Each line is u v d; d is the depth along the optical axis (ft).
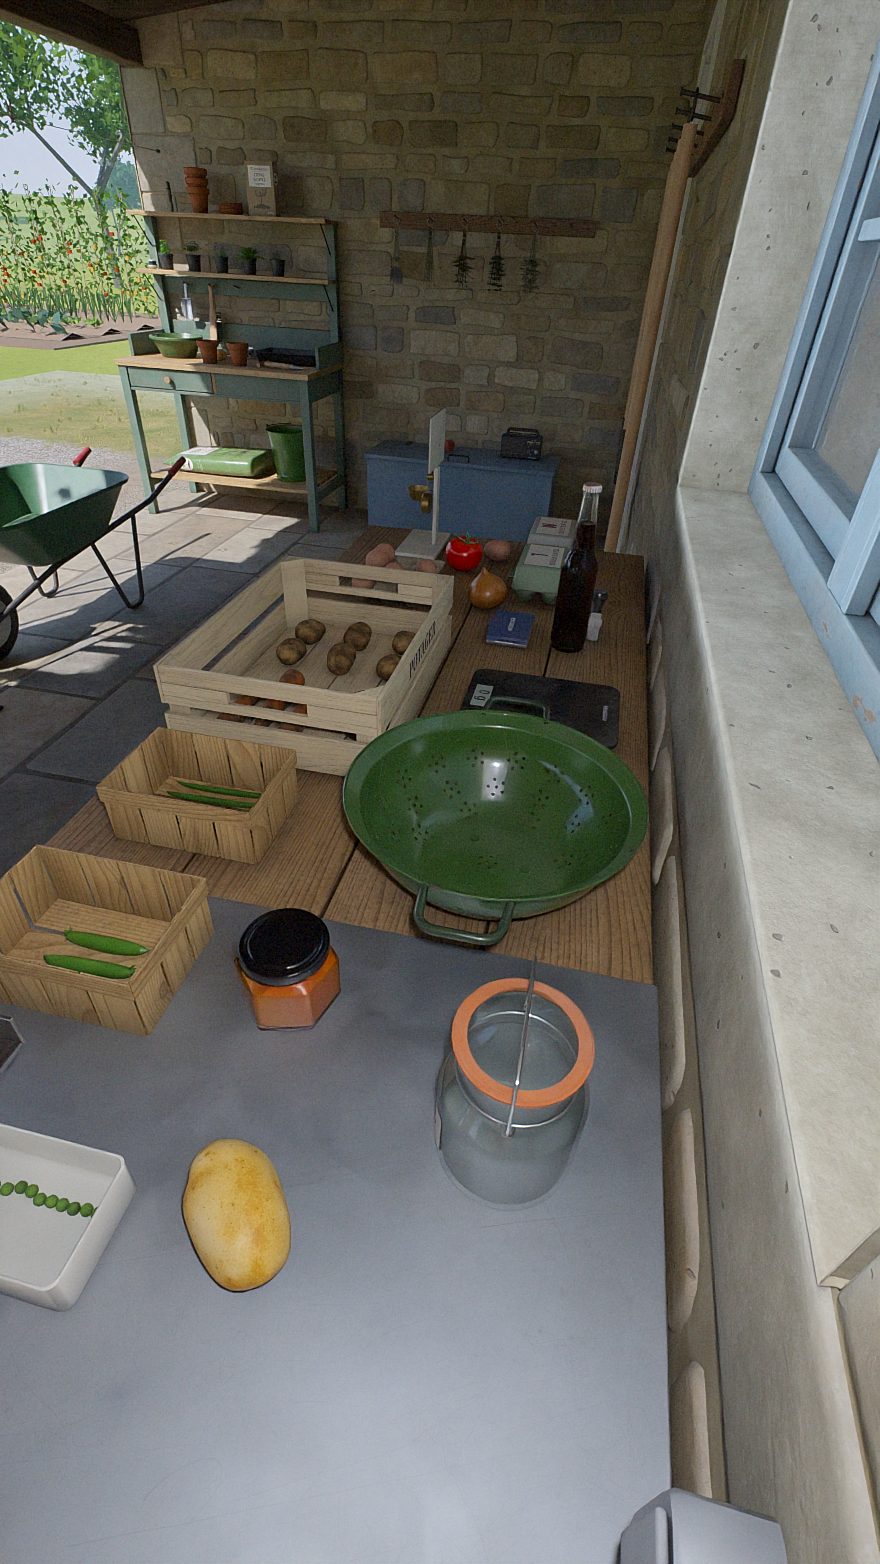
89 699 8.681
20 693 8.721
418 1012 1.968
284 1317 1.395
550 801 2.523
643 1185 1.624
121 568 12.152
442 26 10.819
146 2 11.169
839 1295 0.822
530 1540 1.167
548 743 2.517
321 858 2.454
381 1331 1.384
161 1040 1.866
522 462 13.365
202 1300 1.412
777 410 3.477
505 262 12.380
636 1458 1.253
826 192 3.121
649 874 2.461
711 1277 1.323
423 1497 1.202
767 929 1.318
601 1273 1.479
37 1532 1.150
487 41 10.819
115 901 2.187
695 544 3.127
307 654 3.628
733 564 2.932
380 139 11.768
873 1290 0.746
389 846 2.292
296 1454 1.238
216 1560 1.134
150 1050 1.841
